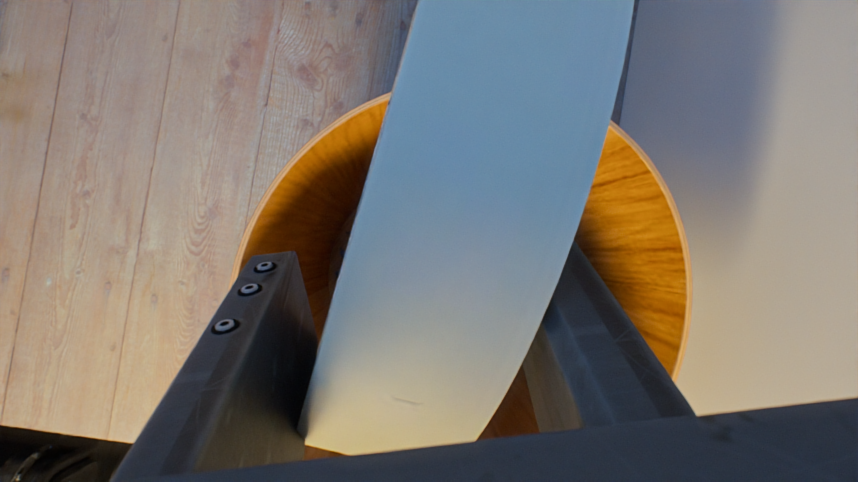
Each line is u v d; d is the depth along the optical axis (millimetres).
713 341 380
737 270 367
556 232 67
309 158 326
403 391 76
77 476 774
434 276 68
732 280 371
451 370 73
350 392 77
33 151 586
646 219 336
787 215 329
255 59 597
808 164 318
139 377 591
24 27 586
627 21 69
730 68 414
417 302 69
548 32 66
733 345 359
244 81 597
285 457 81
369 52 603
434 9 65
